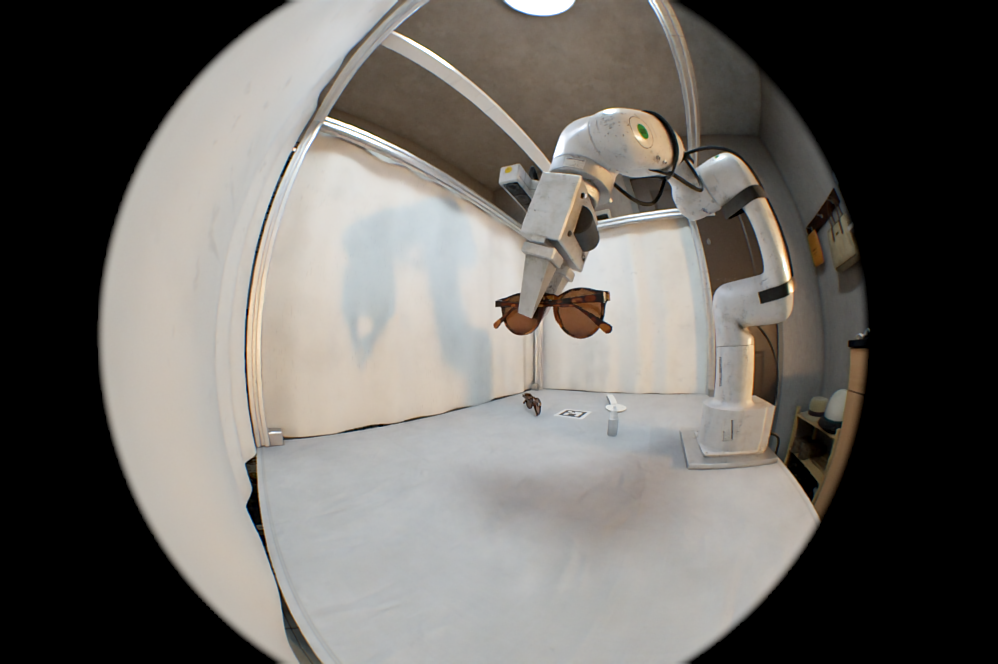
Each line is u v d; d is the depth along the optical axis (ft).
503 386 3.091
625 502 0.671
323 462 0.957
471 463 1.162
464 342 2.510
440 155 4.835
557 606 0.280
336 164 1.361
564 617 0.240
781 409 1.678
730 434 0.682
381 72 2.129
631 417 1.751
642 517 0.551
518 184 0.761
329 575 0.306
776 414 1.743
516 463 1.154
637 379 2.698
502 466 1.125
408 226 1.997
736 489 0.430
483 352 2.700
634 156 0.523
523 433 1.631
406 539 0.547
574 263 0.806
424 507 0.744
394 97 2.833
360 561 0.402
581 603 0.273
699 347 2.182
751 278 0.653
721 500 0.430
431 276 2.184
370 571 0.374
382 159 1.727
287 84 0.198
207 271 0.236
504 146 4.554
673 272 2.432
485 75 2.514
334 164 1.348
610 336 3.008
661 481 0.736
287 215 1.163
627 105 2.623
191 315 0.186
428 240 2.166
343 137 1.308
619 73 1.893
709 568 0.185
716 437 0.759
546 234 0.650
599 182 0.645
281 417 1.142
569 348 3.432
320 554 0.372
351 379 1.586
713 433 0.785
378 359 1.769
